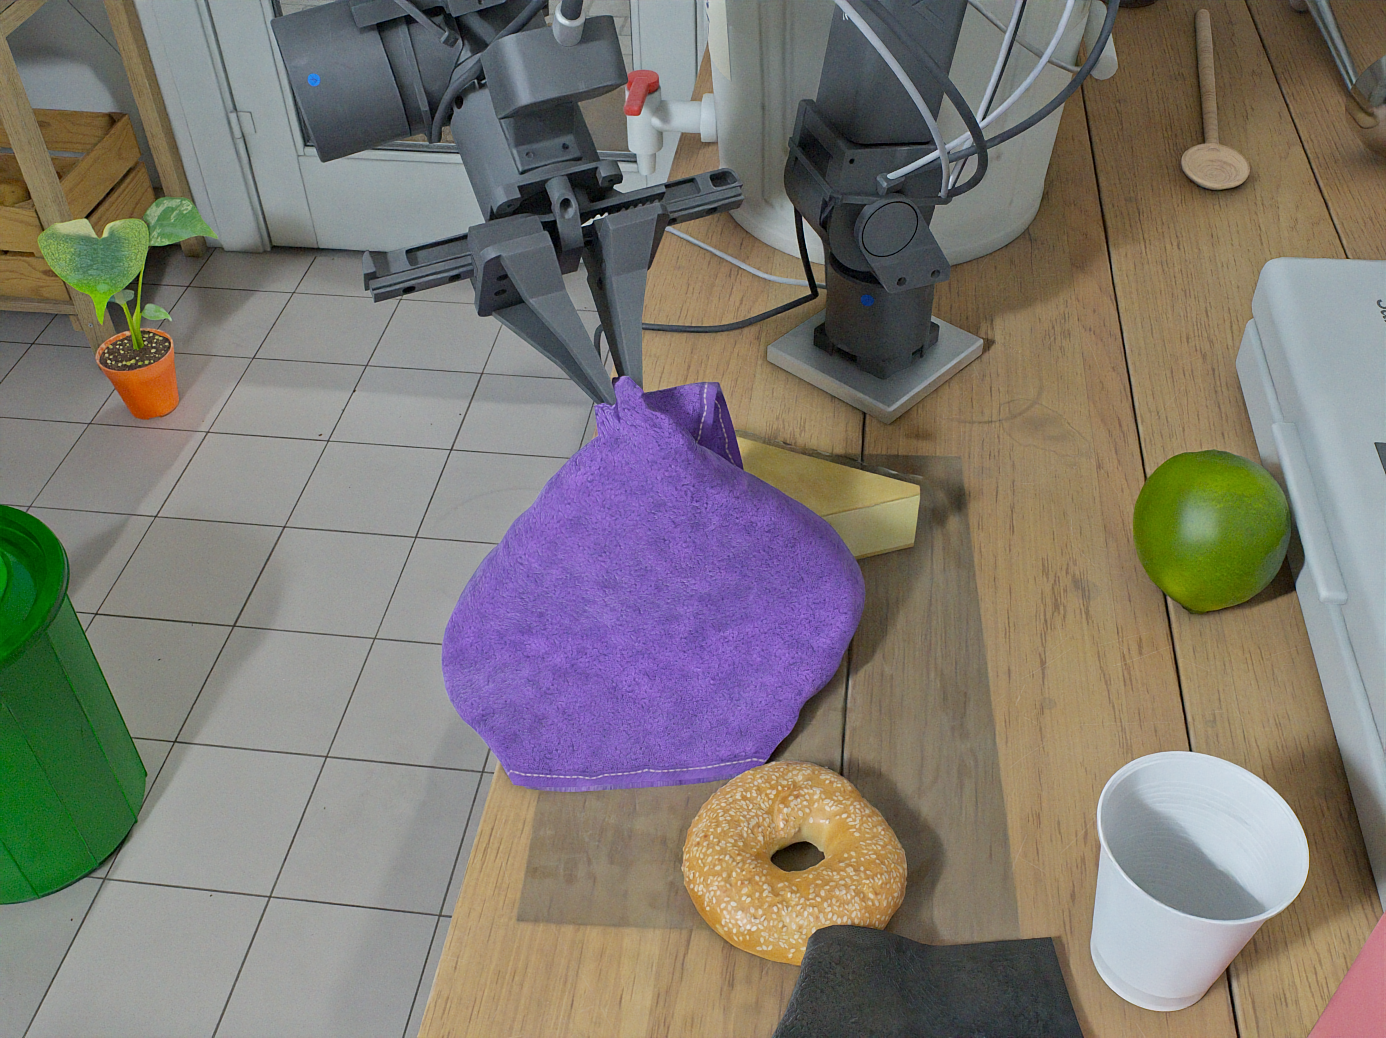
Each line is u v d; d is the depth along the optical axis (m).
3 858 1.507
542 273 0.563
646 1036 0.510
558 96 0.505
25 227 2.173
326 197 2.516
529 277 0.561
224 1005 1.487
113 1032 1.466
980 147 0.559
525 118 0.557
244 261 2.585
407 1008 1.480
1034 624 0.657
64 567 1.440
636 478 0.577
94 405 2.269
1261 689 0.625
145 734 1.761
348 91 0.572
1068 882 0.554
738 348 0.826
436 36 0.578
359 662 1.844
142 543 2.023
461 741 1.743
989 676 0.634
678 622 0.619
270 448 2.179
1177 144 1.001
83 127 2.411
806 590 0.622
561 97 0.511
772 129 0.843
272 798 1.684
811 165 0.708
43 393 2.295
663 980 0.526
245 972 1.514
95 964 1.525
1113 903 0.484
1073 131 1.017
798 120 0.718
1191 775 0.500
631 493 0.580
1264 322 0.730
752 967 0.529
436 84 0.585
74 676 1.477
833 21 0.681
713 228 0.927
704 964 0.531
